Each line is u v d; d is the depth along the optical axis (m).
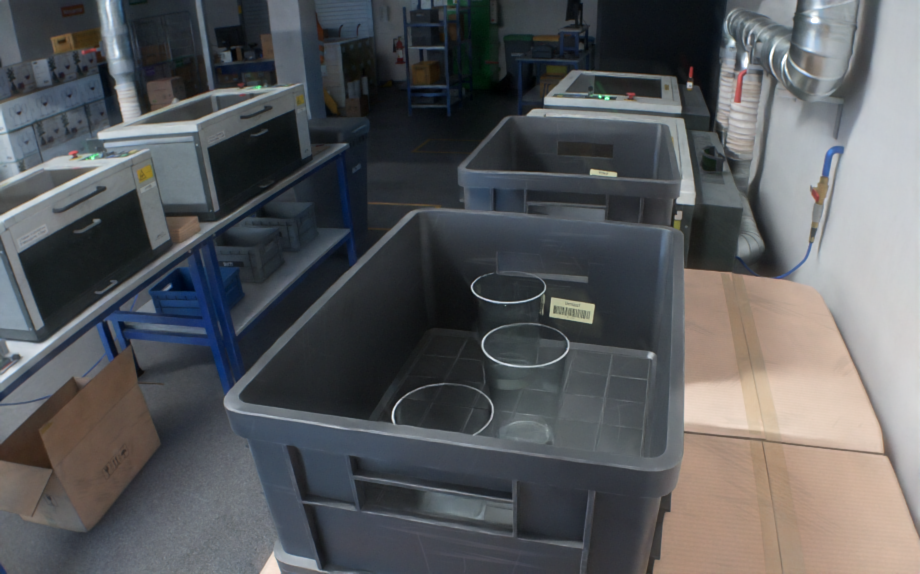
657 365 0.702
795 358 1.091
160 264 2.357
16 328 1.839
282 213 3.965
